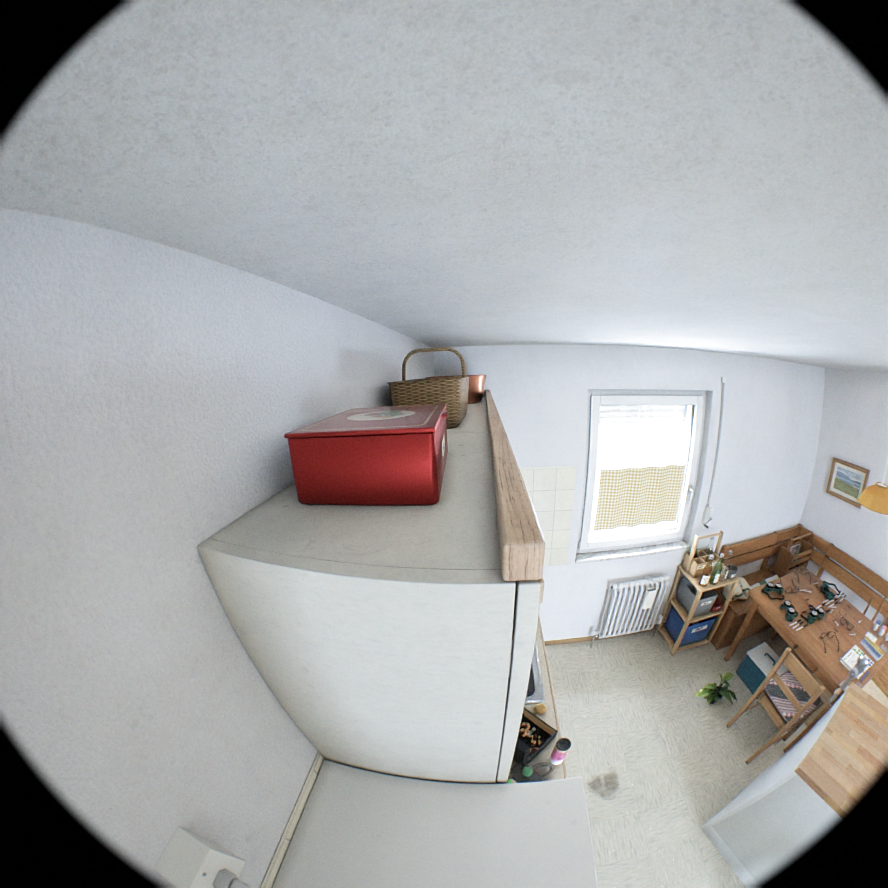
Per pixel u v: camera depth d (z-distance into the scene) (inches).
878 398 34.87
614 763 39.84
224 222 7.00
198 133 2.99
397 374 39.99
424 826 8.24
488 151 5.90
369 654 8.95
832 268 6.26
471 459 20.15
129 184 3.14
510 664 8.80
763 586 54.32
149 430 7.22
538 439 72.28
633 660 71.38
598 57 2.42
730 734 33.47
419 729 10.03
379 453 12.78
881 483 23.94
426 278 17.39
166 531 7.56
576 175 6.68
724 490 70.51
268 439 14.39
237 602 9.19
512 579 7.78
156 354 7.36
